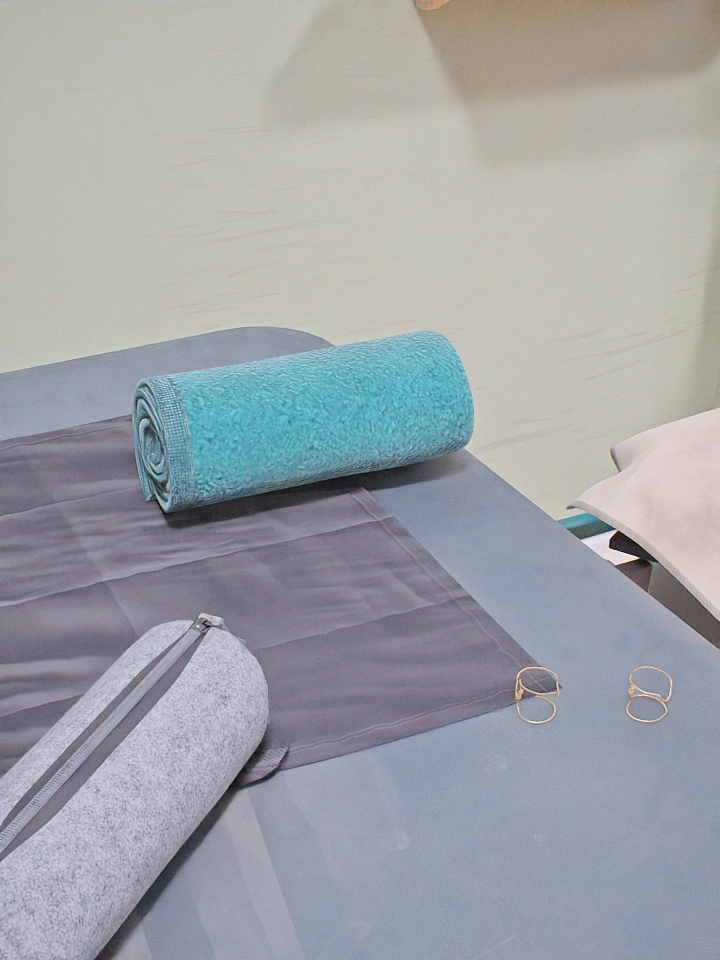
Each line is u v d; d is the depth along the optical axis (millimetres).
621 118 1477
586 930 491
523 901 501
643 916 497
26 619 632
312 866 512
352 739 570
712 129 1545
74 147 1203
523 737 576
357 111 1321
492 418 1575
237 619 636
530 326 1543
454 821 534
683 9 1454
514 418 1592
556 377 1595
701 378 1713
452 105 1369
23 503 714
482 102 1384
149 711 496
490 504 731
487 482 753
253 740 528
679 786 554
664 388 1689
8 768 550
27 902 429
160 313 1314
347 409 692
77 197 1224
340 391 693
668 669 618
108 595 648
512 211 1461
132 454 760
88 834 452
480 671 610
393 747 568
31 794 459
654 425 1709
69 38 1161
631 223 1548
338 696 593
